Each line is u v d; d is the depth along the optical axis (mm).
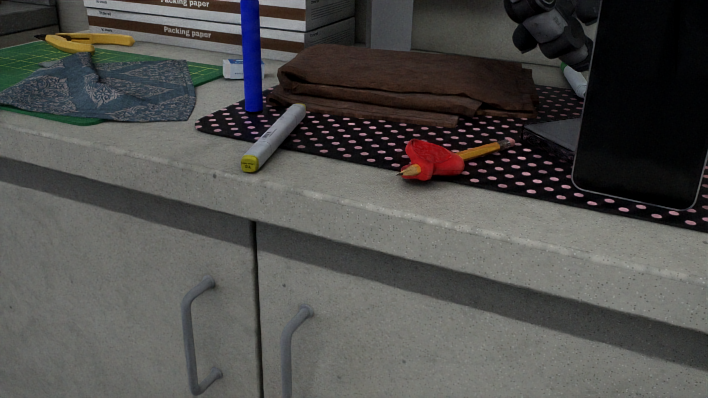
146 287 591
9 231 651
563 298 390
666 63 394
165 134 538
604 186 438
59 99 605
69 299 649
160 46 836
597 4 478
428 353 481
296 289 514
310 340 527
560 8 494
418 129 557
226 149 510
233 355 574
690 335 391
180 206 535
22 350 723
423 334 476
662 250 379
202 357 593
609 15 399
